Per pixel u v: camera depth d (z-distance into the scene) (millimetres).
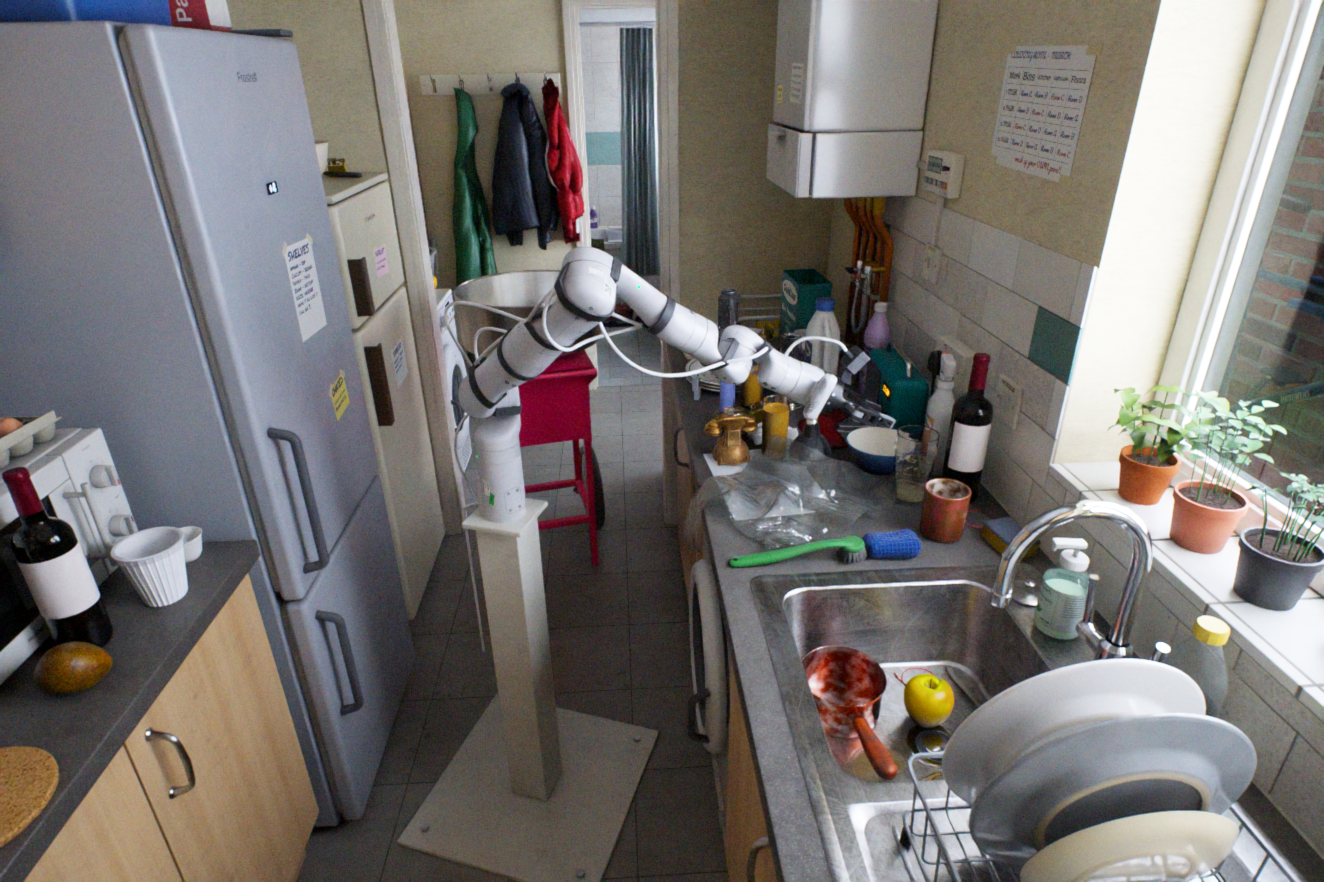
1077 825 725
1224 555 1102
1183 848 683
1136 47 1110
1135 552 987
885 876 844
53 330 1329
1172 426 1153
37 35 1140
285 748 1639
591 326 1247
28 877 938
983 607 1309
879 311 1980
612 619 2654
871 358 1945
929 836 887
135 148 1213
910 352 2001
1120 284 1229
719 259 2752
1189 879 738
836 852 863
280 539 1533
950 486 1452
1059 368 1324
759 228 2712
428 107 3893
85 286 1300
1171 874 721
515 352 1346
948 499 1382
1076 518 949
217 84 1332
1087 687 736
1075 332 1273
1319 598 1010
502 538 1643
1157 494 1217
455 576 2899
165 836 1214
